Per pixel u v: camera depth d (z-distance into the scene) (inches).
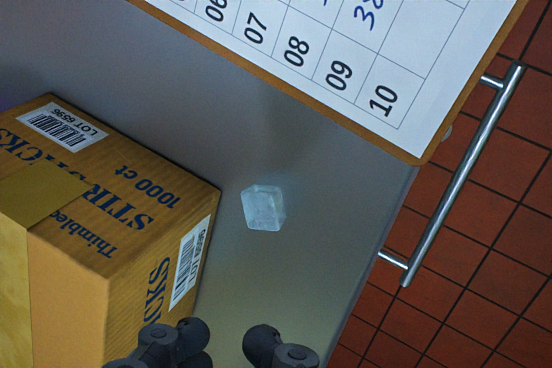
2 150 16.03
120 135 17.99
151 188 16.38
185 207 16.06
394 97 12.72
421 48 11.90
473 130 48.67
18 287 15.61
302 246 16.62
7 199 14.52
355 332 67.41
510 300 54.85
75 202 15.11
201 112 16.08
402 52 12.14
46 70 18.52
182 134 16.86
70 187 15.47
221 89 15.34
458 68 11.79
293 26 13.12
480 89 46.73
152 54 15.96
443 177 52.16
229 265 18.64
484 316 57.23
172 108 16.56
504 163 48.70
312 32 12.96
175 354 8.35
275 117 14.90
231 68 14.85
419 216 55.41
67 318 15.08
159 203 15.96
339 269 16.33
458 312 58.59
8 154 15.95
